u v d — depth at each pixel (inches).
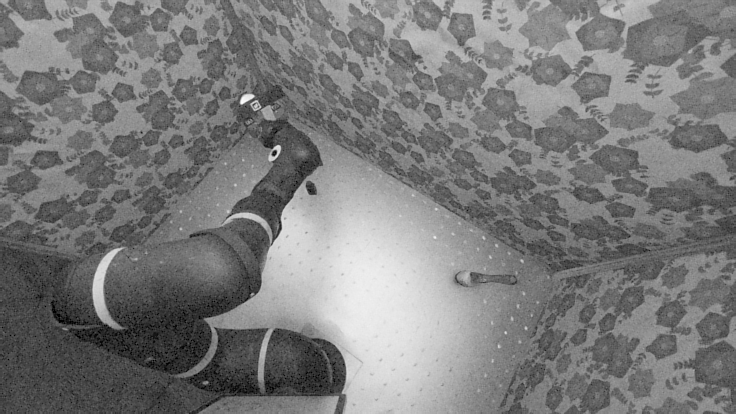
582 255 35.30
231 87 43.03
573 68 19.20
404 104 31.83
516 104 23.83
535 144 25.97
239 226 17.73
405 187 47.57
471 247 44.21
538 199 31.70
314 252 44.12
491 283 42.43
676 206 22.92
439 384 38.20
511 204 35.28
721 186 19.80
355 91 35.08
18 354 66.96
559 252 37.66
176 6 31.05
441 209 46.27
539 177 28.96
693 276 23.69
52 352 67.05
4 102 24.02
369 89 33.24
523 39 19.54
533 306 41.34
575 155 24.50
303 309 41.41
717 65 15.14
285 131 30.22
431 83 27.23
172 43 32.71
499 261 43.48
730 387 17.56
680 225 24.09
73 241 35.22
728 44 14.32
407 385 38.19
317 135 50.97
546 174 28.10
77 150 30.40
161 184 41.69
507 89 23.20
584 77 19.26
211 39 36.38
